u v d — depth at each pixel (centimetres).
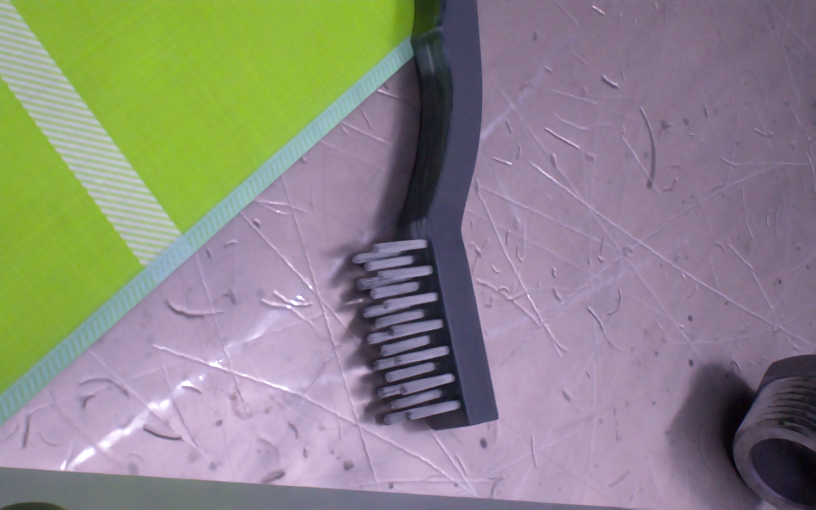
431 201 29.7
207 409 26.5
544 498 31.2
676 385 34.7
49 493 11.3
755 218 38.2
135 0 27.4
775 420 33.4
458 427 29.2
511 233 32.4
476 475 30.2
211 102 27.9
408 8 31.8
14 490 11.4
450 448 29.9
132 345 25.8
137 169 26.6
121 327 25.8
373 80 30.7
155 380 25.9
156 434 25.7
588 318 33.3
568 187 33.9
